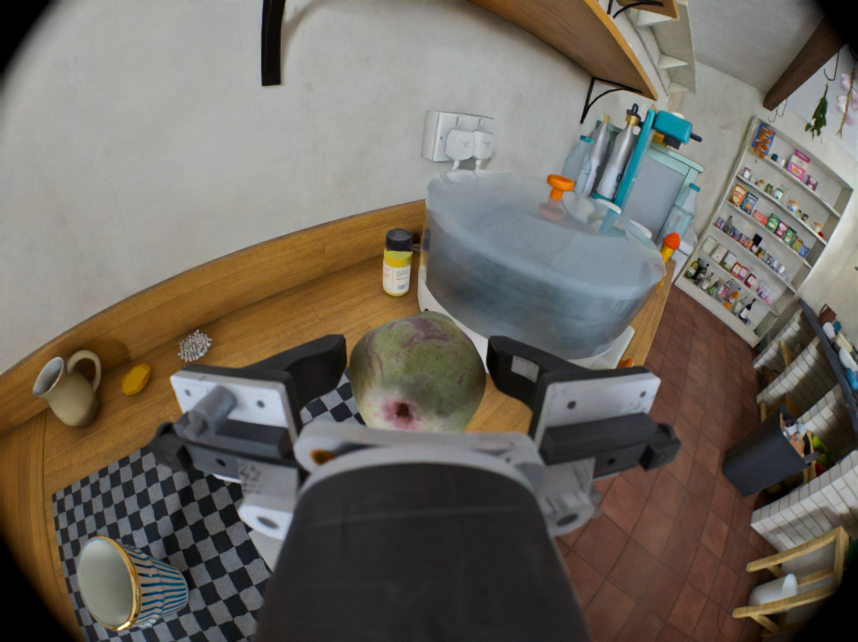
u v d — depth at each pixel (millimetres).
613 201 758
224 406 62
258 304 394
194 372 69
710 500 883
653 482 1014
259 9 171
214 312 349
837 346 665
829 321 822
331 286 447
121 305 232
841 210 759
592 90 696
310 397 117
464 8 313
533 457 52
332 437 51
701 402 1397
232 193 297
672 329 1962
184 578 117
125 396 230
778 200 1357
